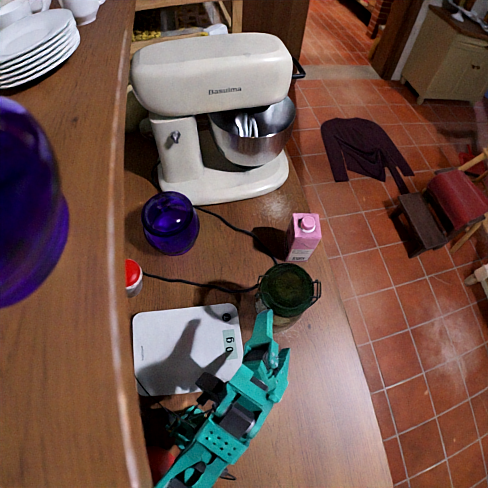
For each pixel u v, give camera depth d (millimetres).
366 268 1637
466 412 1245
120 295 171
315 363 569
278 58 478
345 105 2305
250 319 609
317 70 2535
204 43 485
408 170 1990
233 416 288
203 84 487
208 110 545
